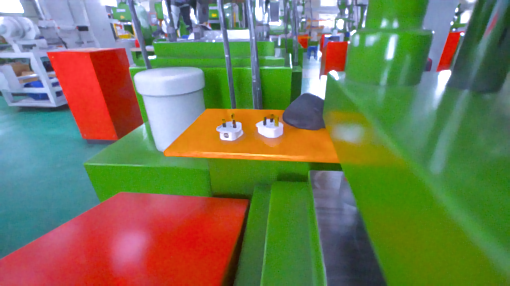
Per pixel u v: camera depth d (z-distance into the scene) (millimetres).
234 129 441
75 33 4046
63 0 3811
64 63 1874
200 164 926
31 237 1220
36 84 3118
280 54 1376
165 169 920
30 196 1529
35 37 2943
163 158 975
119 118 2171
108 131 2136
